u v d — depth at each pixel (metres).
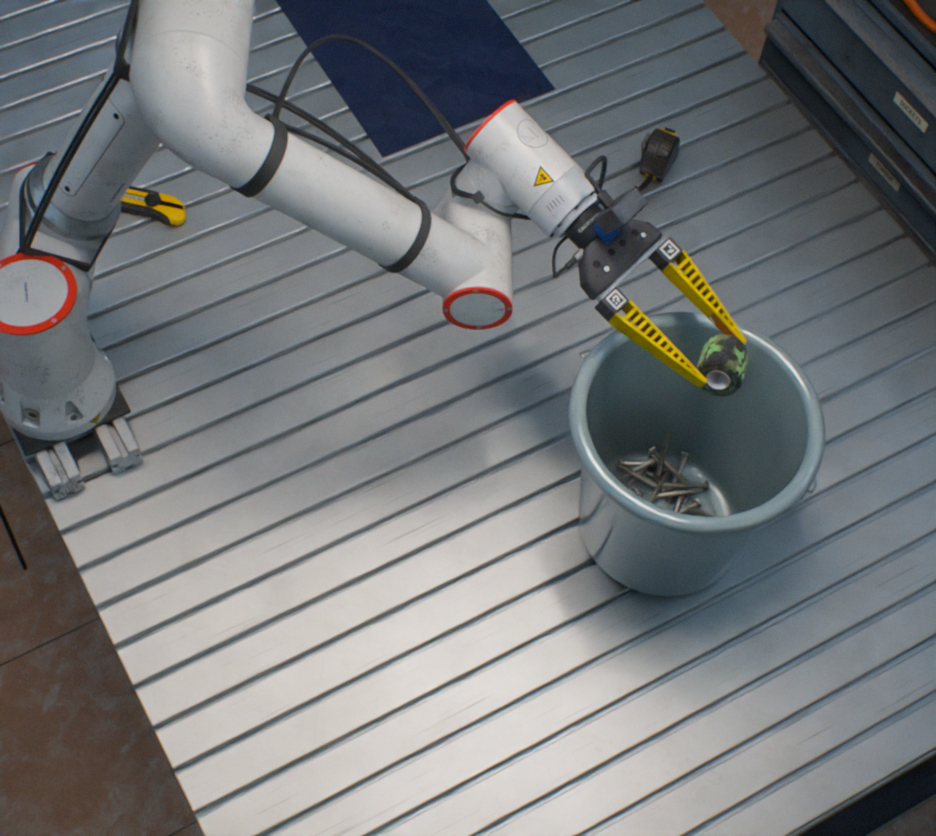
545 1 2.431
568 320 2.115
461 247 1.688
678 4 2.439
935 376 2.094
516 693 1.832
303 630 1.861
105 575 1.887
